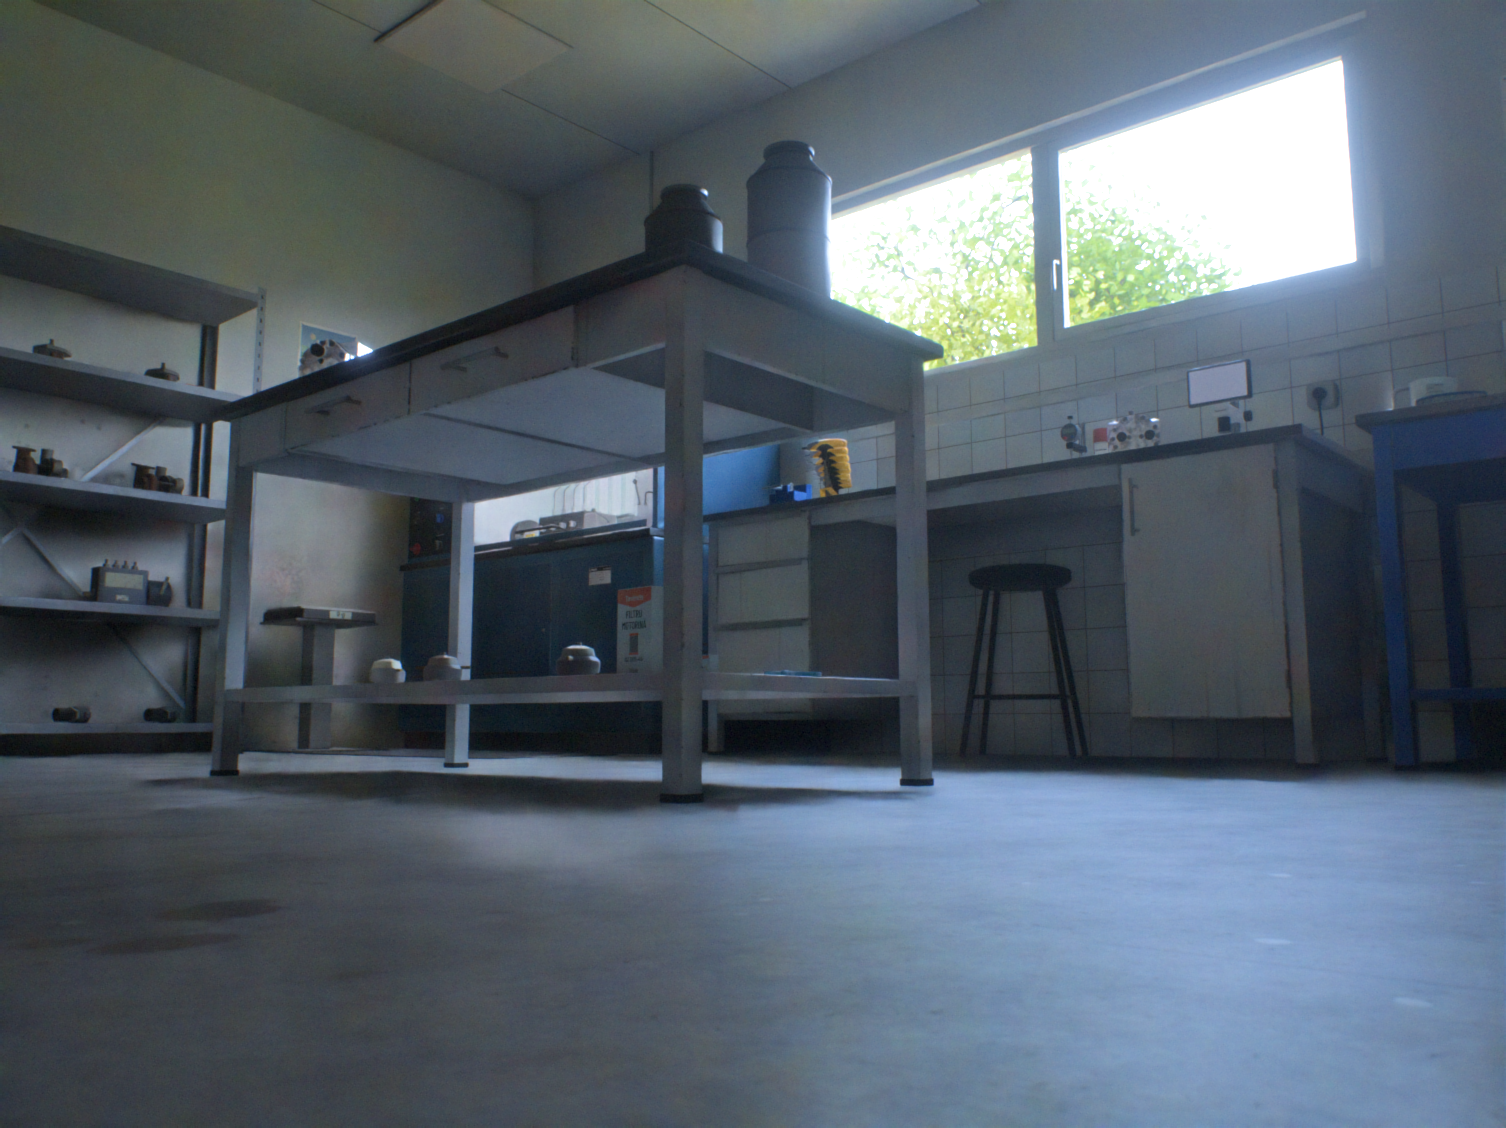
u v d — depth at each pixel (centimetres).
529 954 65.3
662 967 61.8
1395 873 99.2
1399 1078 42.4
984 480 383.9
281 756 444.7
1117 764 348.3
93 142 505.2
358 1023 50.4
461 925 74.6
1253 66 422.9
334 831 139.0
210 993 56.0
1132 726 423.3
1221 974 59.8
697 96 568.0
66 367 444.9
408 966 62.1
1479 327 364.6
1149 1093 40.7
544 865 105.7
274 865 106.1
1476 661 356.5
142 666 501.3
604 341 207.6
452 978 59.2
